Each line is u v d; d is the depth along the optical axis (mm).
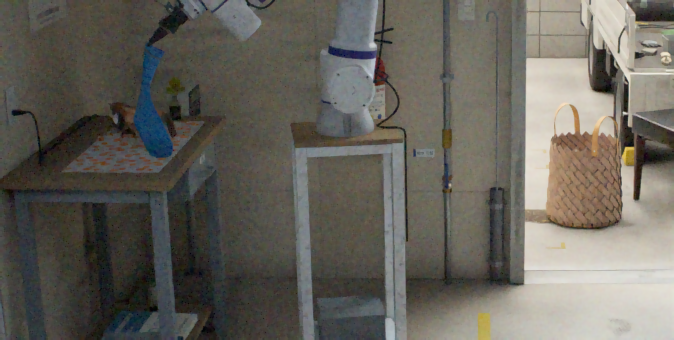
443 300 5200
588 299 5215
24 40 3895
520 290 5317
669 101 6754
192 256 5266
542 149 7647
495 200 5303
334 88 3991
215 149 4484
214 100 5252
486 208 5377
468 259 5432
